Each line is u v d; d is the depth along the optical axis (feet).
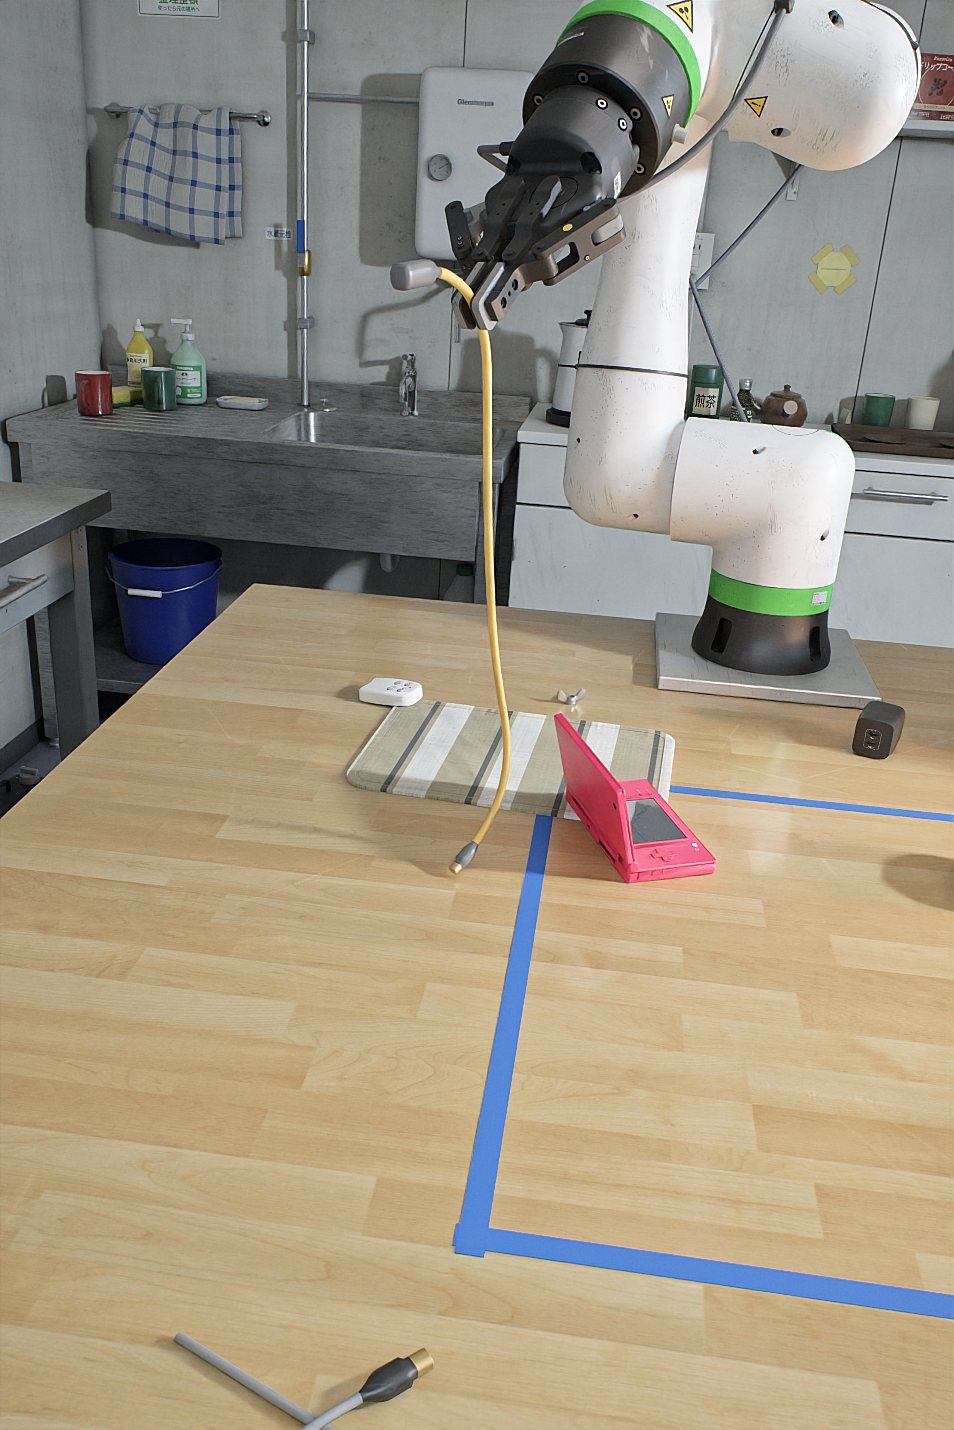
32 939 2.580
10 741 9.242
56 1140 2.038
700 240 8.970
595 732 3.777
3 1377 1.626
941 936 2.798
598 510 4.296
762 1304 1.807
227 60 9.085
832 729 3.940
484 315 2.346
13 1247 1.827
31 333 8.894
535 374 9.641
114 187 9.188
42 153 8.773
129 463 8.545
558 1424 1.608
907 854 3.164
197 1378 1.641
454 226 2.493
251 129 9.247
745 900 2.899
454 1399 1.634
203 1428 1.575
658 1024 2.428
